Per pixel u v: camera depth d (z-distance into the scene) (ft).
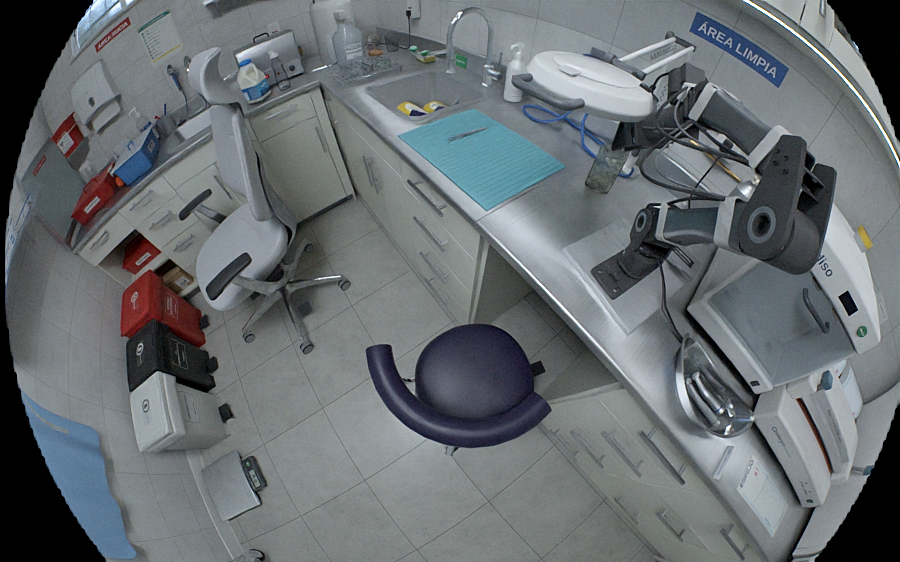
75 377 1.225
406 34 3.986
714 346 1.414
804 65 0.612
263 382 3.860
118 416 1.760
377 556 2.620
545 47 2.445
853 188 0.648
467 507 3.100
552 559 2.616
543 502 3.118
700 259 1.794
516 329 4.547
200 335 3.984
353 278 4.971
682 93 1.021
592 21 1.846
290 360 4.105
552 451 3.522
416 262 4.490
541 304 4.794
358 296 4.784
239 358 4.026
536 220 1.911
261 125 3.397
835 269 0.549
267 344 4.214
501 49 2.917
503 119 2.660
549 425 3.268
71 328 1.424
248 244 3.187
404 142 2.384
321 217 5.754
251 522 2.589
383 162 3.126
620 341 1.455
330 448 3.439
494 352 2.525
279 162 4.081
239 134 1.996
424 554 2.691
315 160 4.558
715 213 0.803
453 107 2.764
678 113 1.092
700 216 0.898
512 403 2.286
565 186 2.122
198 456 2.934
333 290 4.828
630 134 1.452
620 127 1.564
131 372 2.271
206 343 4.093
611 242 1.773
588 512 2.983
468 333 2.628
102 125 1.908
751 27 0.807
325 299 4.727
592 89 0.809
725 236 0.736
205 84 1.456
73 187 1.777
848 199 0.724
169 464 2.226
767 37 0.749
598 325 1.508
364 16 4.253
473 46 3.226
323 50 3.635
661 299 1.547
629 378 1.339
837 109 0.530
